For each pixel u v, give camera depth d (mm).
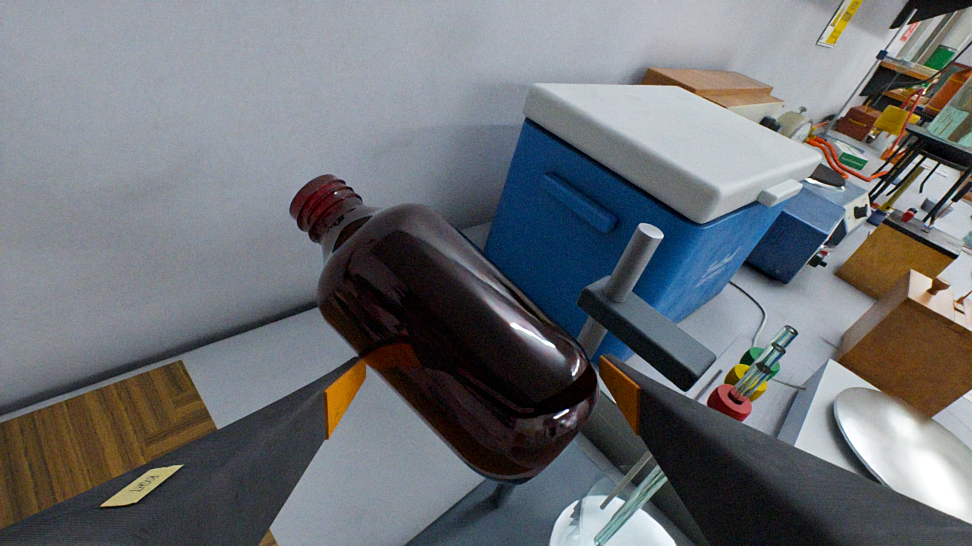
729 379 188
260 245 401
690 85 615
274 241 408
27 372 330
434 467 373
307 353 427
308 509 325
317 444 124
